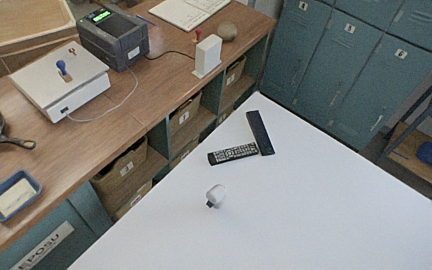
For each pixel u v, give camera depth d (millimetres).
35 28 1864
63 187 911
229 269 889
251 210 1004
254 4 1596
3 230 819
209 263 895
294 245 946
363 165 1147
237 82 1862
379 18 1472
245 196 1033
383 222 1012
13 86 1138
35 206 868
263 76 2244
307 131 1225
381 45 1547
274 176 1088
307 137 1207
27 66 1057
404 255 949
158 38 1375
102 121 1071
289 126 1234
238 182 1062
